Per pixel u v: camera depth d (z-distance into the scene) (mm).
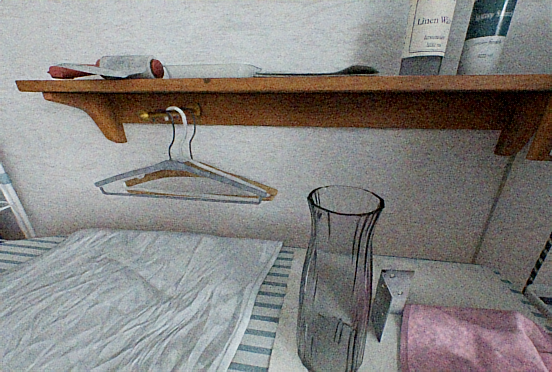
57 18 559
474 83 342
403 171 572
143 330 305
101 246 476
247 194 664
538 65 454
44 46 590
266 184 642
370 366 266
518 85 335
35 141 706
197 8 506
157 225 759
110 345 287
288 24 492
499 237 599
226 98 551
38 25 572
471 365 254
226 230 724
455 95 479
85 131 666
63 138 686
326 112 529
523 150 502
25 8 561
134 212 753
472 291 369
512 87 336
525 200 554
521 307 341
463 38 456
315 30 488
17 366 264
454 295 361
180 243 480
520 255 609
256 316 328
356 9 464
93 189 743
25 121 684
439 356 273
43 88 450
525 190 546
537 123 434
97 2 532
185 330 305
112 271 409
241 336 296
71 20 556
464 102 481
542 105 413
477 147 526
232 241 490
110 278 393
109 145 671
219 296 357
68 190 760
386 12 459
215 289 370
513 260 617
